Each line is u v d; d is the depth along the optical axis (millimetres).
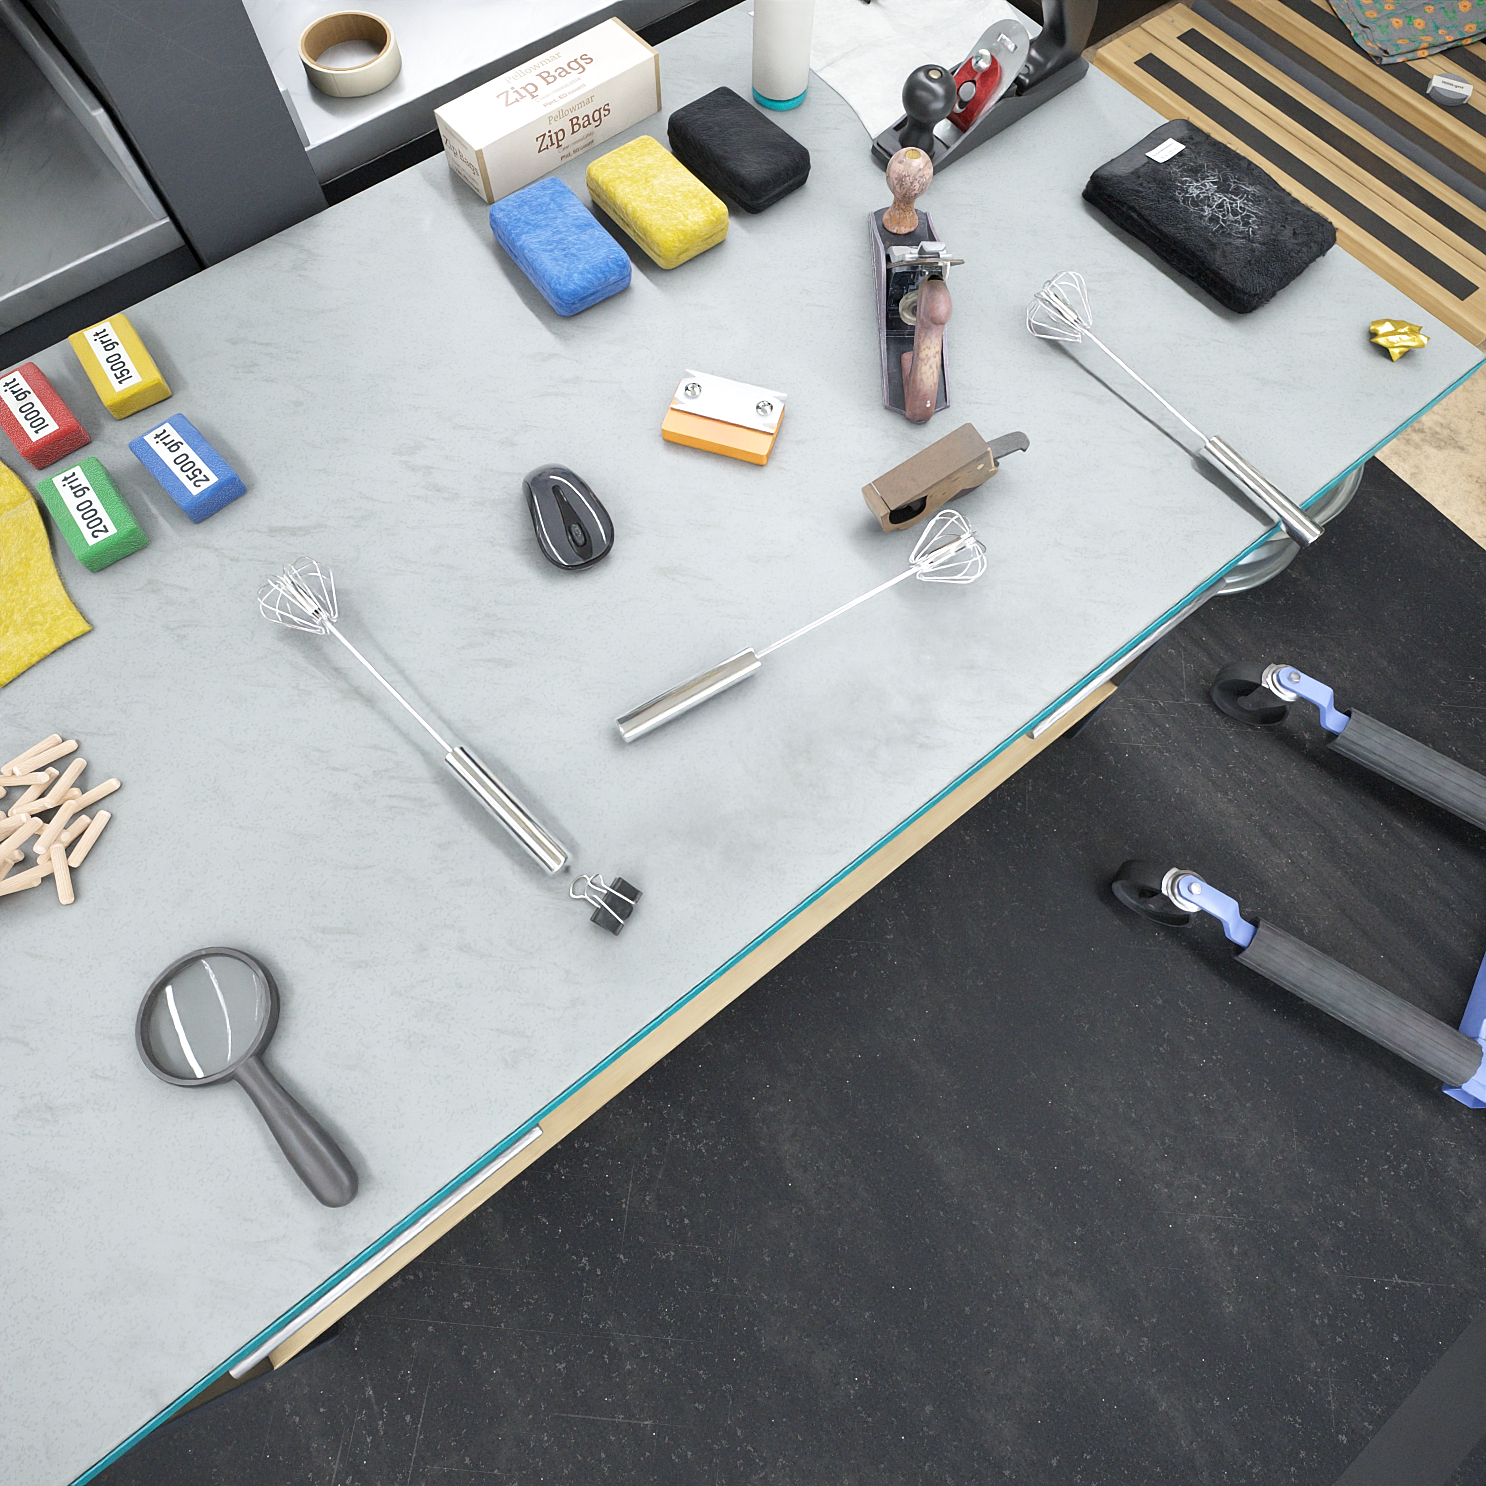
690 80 973
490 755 702
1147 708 1680
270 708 713
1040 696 724
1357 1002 1381
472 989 639
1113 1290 1349
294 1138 589
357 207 903
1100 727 1666
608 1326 1326
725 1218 1377
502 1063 622
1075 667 733
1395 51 2045
